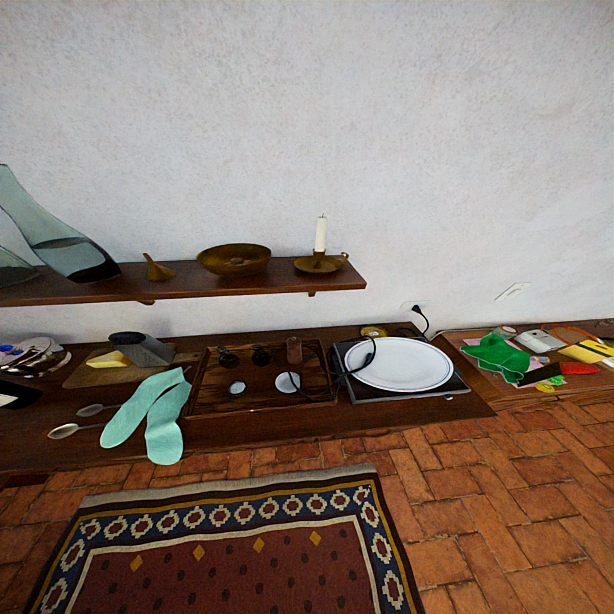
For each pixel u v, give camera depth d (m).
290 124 0.331
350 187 0.420
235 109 0.311
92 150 0.333
